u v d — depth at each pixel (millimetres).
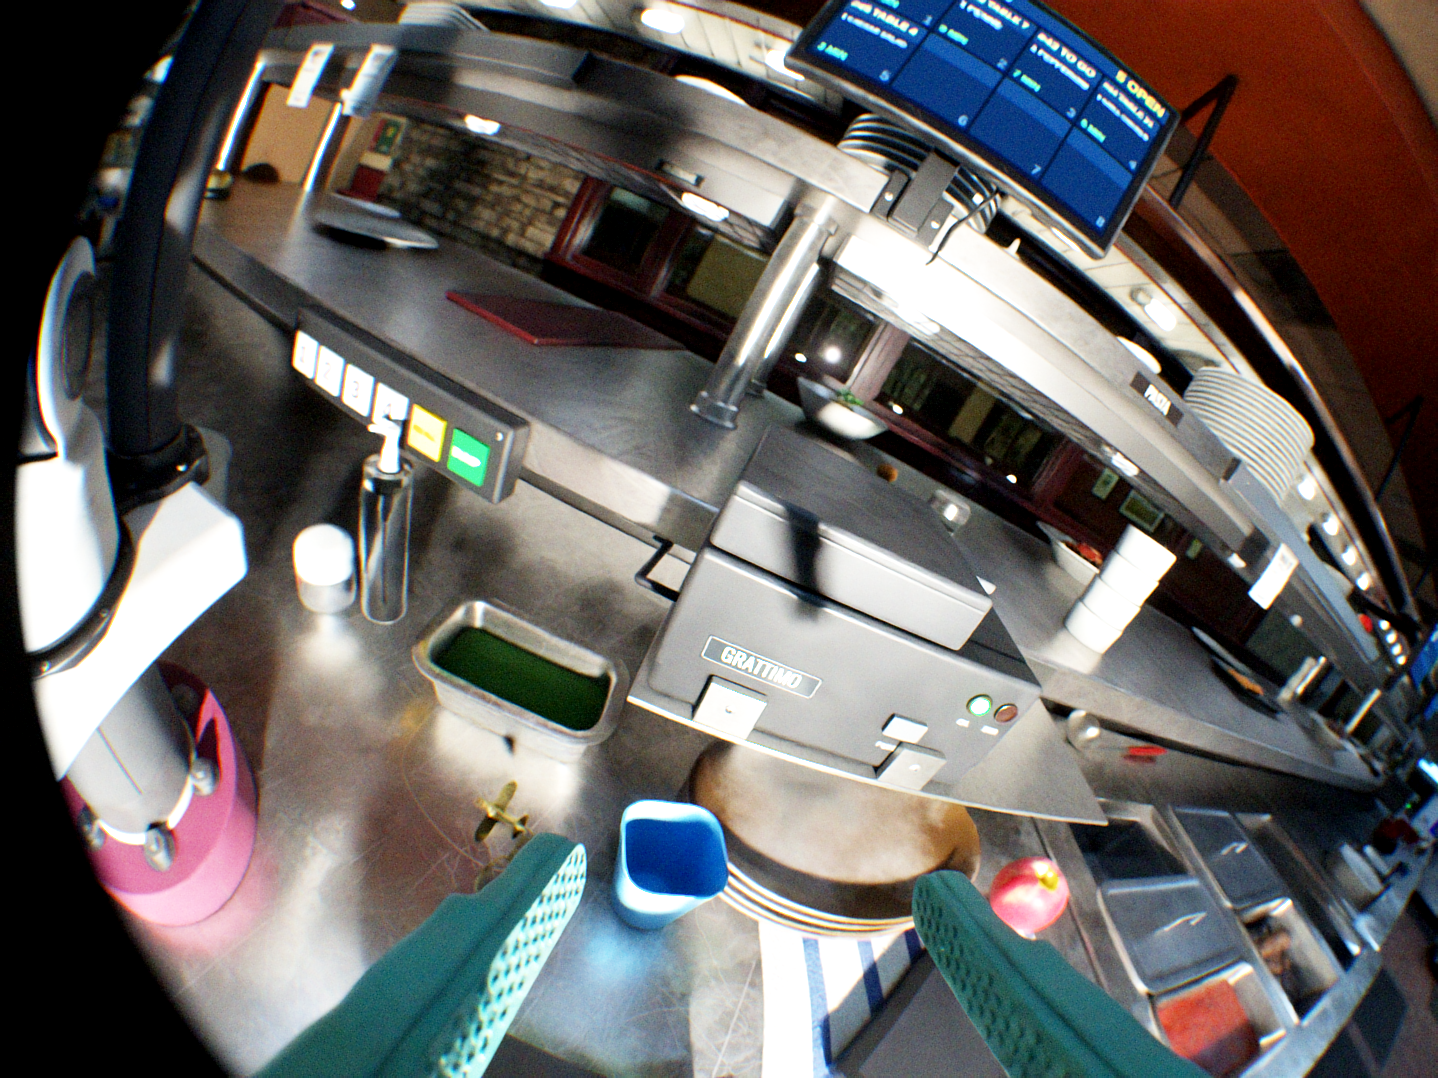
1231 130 745
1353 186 585
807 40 275
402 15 247
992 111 311
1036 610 578
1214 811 764
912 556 216
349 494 350
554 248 1919
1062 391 613
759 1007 213
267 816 101
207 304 269
